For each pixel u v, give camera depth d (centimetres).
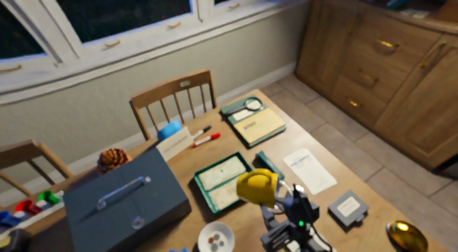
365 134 200.9
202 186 91.4
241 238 80.1
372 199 88.2
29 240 82.1
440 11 140.0
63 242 81.2
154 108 180.7
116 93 156.0
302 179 93.0
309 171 95.2
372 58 171.9
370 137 198.7
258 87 234.4
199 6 155.6
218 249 77.4
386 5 156.5
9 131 138.3
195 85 119.5
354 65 185.3
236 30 177.9
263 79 231.6
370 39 167.6
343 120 210.5
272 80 240.2
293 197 48.0
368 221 83.4
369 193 89.6
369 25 164.5
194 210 86.1
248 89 227.5
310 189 90.4
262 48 205.3
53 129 148.9
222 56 185.9
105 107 158.0
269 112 112.4
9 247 76.7
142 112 176.9
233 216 84.6
